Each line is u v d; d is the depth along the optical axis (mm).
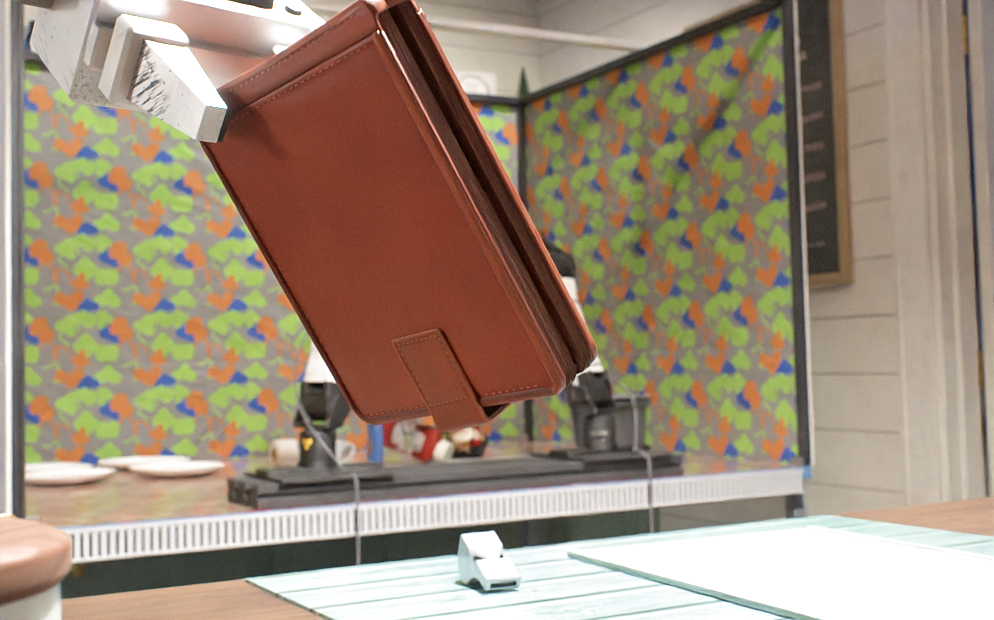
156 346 2985
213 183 3078
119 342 2944
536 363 330
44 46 400
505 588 686
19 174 1802
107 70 372
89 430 2898
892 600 622
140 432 2954
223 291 3073
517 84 4364
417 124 313
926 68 2909
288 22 408
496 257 320
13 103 1803
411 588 704
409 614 632
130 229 2973
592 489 2203
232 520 1888
